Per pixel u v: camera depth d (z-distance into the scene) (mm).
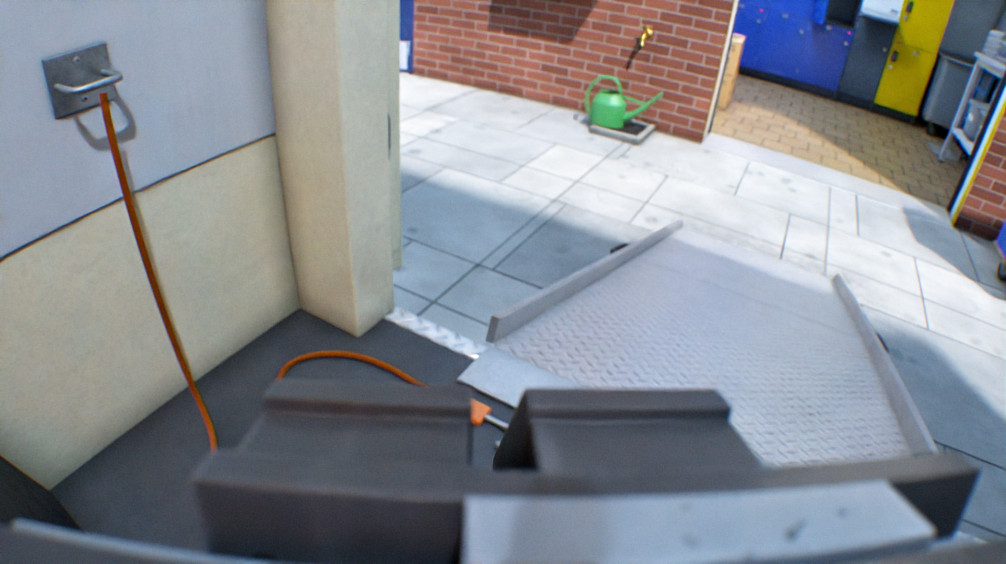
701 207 2637
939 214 2890
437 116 3458
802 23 4713
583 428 64
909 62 4345
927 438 761
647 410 65
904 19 4195
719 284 1577
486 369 805
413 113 3485
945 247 2545
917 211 2883
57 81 444
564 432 63
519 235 2297
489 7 3680
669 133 3480
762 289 1654
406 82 4077
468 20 3809
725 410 65
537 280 2038
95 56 470
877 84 4600
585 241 2290
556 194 2635
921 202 3008
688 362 961
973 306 2098
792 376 1007
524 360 827
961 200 2729
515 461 76
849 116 4496
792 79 5072
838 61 4700
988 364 1772
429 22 3973
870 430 846
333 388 67
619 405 65
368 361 805
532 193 2636
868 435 826
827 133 3944
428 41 4058
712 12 2983
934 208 2957
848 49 4598
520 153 3028
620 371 864
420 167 2797
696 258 1856
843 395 970
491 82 3963
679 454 59
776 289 1705
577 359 872
